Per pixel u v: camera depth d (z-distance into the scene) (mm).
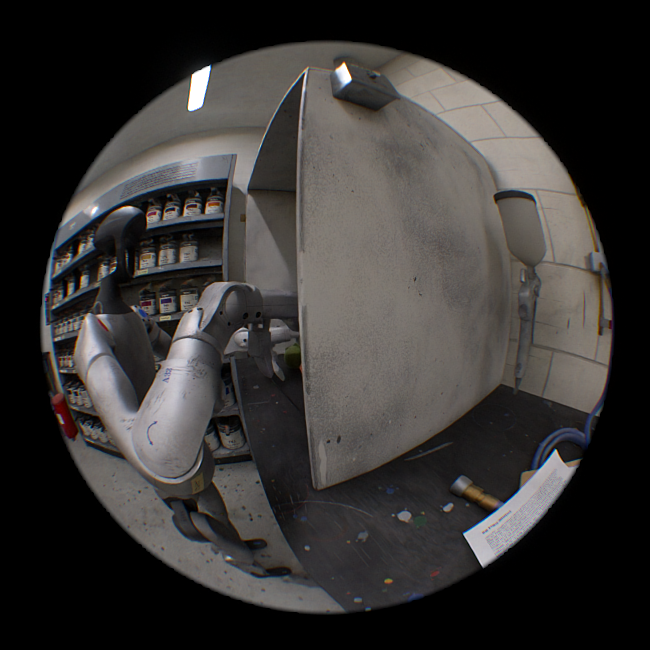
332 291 183
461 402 319
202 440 117
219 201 987
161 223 828
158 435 96
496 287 330
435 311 245
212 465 133
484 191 297
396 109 182
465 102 194
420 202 214
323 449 204
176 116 510
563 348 244
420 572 53
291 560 488
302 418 384
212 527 235
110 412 87
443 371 272
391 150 188
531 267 228
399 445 258
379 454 244
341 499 197
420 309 232
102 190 549
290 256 762
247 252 694
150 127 398
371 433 229
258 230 696
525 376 367
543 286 301
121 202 615
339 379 198
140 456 80
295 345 717
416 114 199
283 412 405
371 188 184
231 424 1211
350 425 213
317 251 172
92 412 621
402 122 189
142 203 770
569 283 206
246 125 1146
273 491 207
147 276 884
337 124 155
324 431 201
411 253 215
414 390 249
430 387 264
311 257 170
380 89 110
